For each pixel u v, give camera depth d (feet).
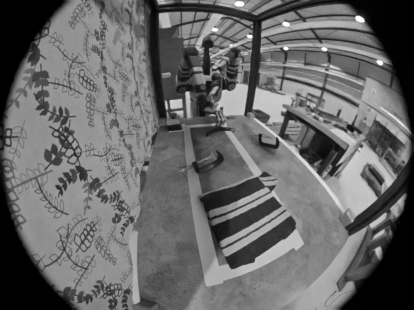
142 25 0.761
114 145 0.618
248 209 0.772
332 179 3.779
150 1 0.538
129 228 0.597
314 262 0.337
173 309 0.225
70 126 0.241
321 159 3.588
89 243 0.224
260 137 1.446
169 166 1.172
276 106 14.647
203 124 1.989
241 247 0.551
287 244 0.524
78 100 0.267
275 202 0.786
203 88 1.785
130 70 0.781
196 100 1.878
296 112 2.458
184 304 0.264
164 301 0.262
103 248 0.288
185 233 0.657
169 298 0.285
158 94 1.728
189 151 1.377
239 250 0.536
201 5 0.849
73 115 0.250
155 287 0.330
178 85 2.322
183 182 1.015
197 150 1.395
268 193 0.859
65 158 0.226
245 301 0.266
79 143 0.296
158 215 0.748
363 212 0.287
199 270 0.458
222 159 1.104
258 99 17.396
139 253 0.495
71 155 0.255
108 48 0.409
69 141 0.242
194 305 0.263
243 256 0.505
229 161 1.244
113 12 0.249
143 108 1.289
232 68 2.333
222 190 0.893
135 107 0.991
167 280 0.384
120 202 0.549
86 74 0.285
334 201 0.684
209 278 0.415
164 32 4.156
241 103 13.836
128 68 0.741
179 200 0.867
